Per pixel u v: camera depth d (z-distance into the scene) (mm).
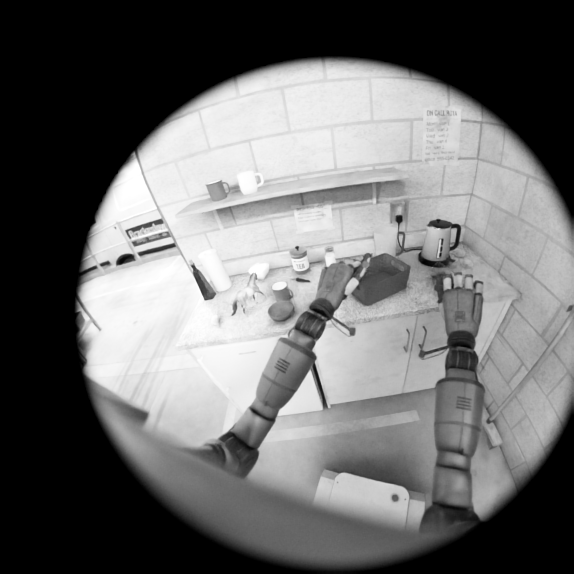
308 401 1475
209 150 980
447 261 1225
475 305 738
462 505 447
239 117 904
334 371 1288
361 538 58
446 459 522
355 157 1077
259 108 891
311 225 1291
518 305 1034
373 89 876
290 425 1568
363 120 967
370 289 989
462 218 1338
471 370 650
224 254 1354
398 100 912
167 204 1115
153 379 1995
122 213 3657
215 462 91
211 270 1209
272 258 1385
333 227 1311
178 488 68
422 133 1017
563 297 765
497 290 1030
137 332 2567
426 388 1543
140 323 2699
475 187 1188
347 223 1306
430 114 954
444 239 1139
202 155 988
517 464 1087
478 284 773
